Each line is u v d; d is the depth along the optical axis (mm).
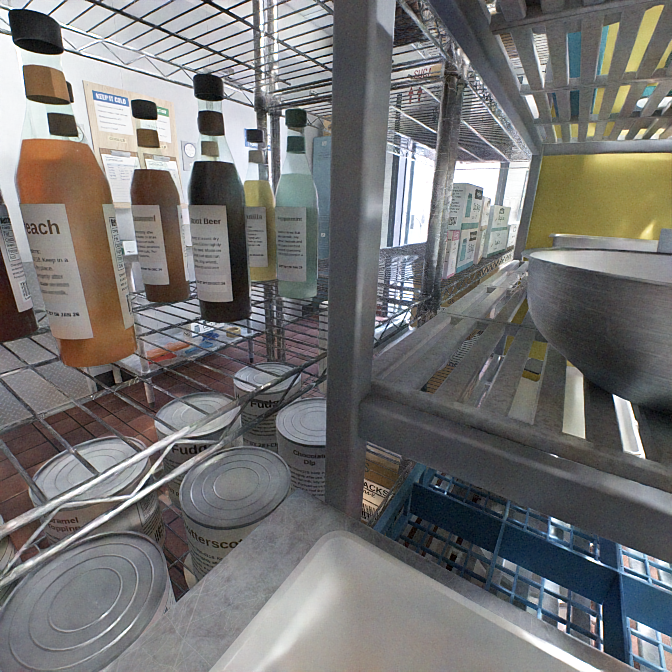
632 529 202
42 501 180
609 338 242
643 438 256
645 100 690
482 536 509
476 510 504
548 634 193
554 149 1052
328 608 206
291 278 585
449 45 522
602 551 494
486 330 466
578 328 263
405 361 396
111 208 316
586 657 182
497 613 205
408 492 543
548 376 337
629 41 412
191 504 457
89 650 296
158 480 236
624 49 434
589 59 470
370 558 218
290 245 566
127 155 2018
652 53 438
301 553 241
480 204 966
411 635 193
